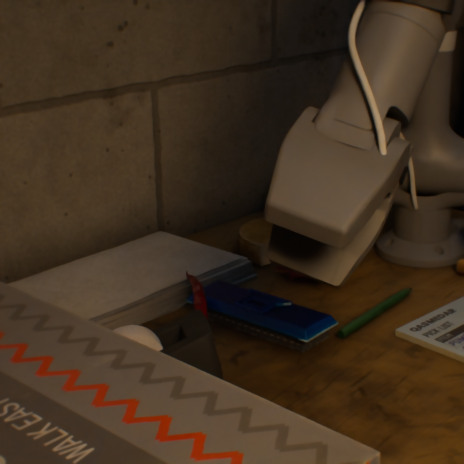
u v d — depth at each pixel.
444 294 0.976
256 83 1.185
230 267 0.997
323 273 0.695
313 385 0.791
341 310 0.937
